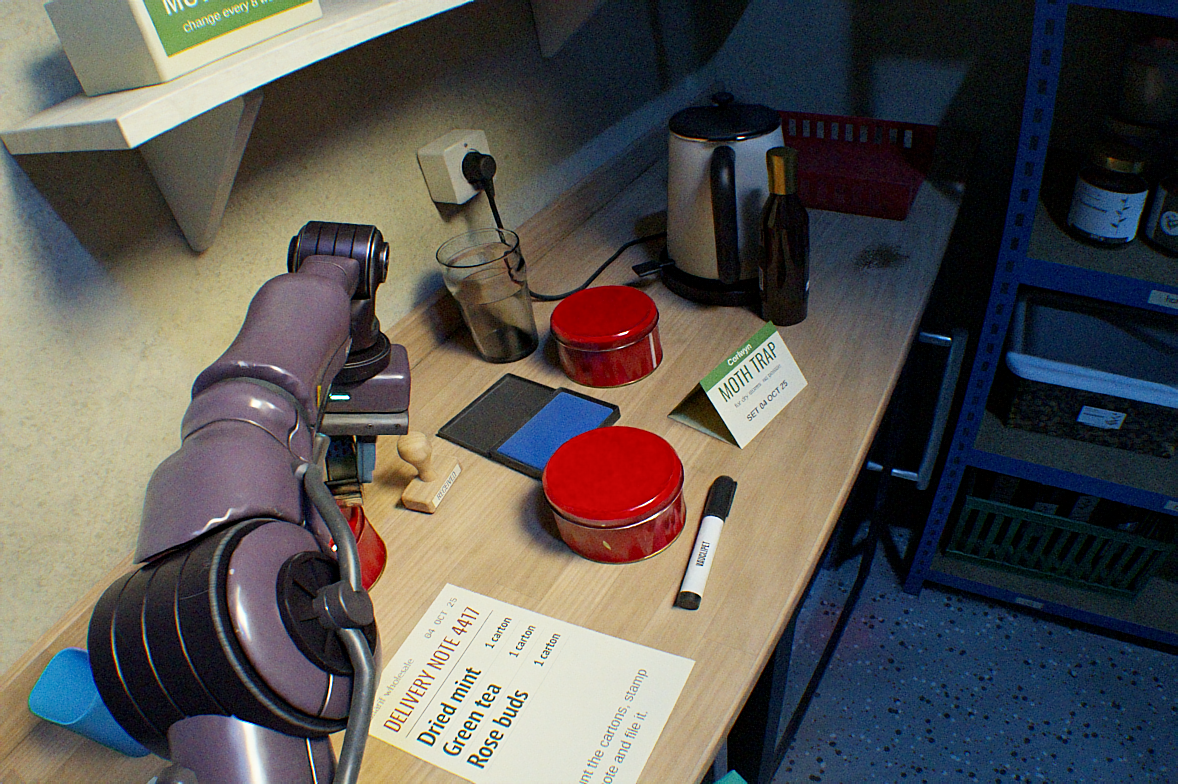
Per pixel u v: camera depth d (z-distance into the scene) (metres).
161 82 0.365
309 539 0.211
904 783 1.149
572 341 0.721
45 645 0.511
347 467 0.549
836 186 1.033
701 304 0.847
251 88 0.373
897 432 1.040
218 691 0.163
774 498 0.608
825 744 1.242
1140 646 1.239
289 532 0.204
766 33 1.227
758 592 0.538
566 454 0.594
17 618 0.501
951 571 1.361
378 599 0.585
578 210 1.033
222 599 0.170
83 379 0.518
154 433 0.587
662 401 0.726
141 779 0.467
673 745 0.453
